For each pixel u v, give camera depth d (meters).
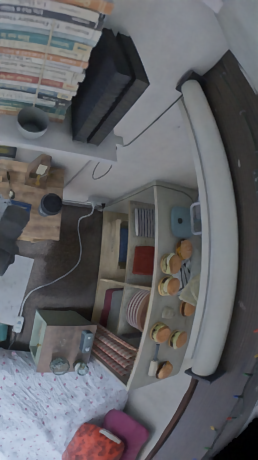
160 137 0.637
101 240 1.653
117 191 1.272
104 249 1.592
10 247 0.423
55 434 0.770
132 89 0.284
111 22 0.309
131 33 0.316
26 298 1.510
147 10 0.245
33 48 0.299
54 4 0.205
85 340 0.949
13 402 0.894
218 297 0.201
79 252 1.623
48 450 0.689
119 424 0.628
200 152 0.332
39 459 0.650
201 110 0.309
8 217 0.429
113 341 0.969
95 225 1.692
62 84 0.370
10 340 1.399
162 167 0.841
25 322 1.449
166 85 0.413
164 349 0.679
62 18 0.227
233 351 0.126
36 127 0.484
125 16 0.281
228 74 0.230
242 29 0.088
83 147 0.479
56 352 0.984
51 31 0.253
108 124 0.393
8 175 1.037
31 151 0.968
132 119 0.598
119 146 0.708
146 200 1.259
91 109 0.367
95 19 0.209
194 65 0.309
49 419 0.847
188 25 0.223
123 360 0.778
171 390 0.565
